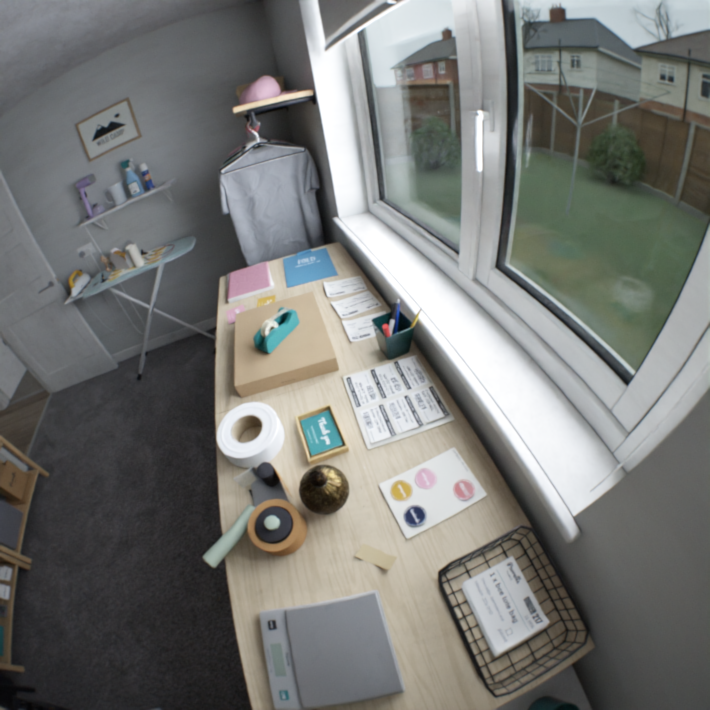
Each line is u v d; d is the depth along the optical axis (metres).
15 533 1.213
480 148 0.527
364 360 0.883
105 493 1.600
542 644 0.320
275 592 0.482
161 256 1.853
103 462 1.781
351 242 1.219
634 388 0.377
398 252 1.066
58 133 1.304
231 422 0.729
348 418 0.752
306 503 0.545
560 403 0.538
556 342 0.555
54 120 1.235
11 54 0.532
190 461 1.725
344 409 0.773
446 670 0.335
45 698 0.572
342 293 1.142
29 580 1.109
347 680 0.327
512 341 0.681
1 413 2.370
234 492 0.649
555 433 0.496
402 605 0.436
